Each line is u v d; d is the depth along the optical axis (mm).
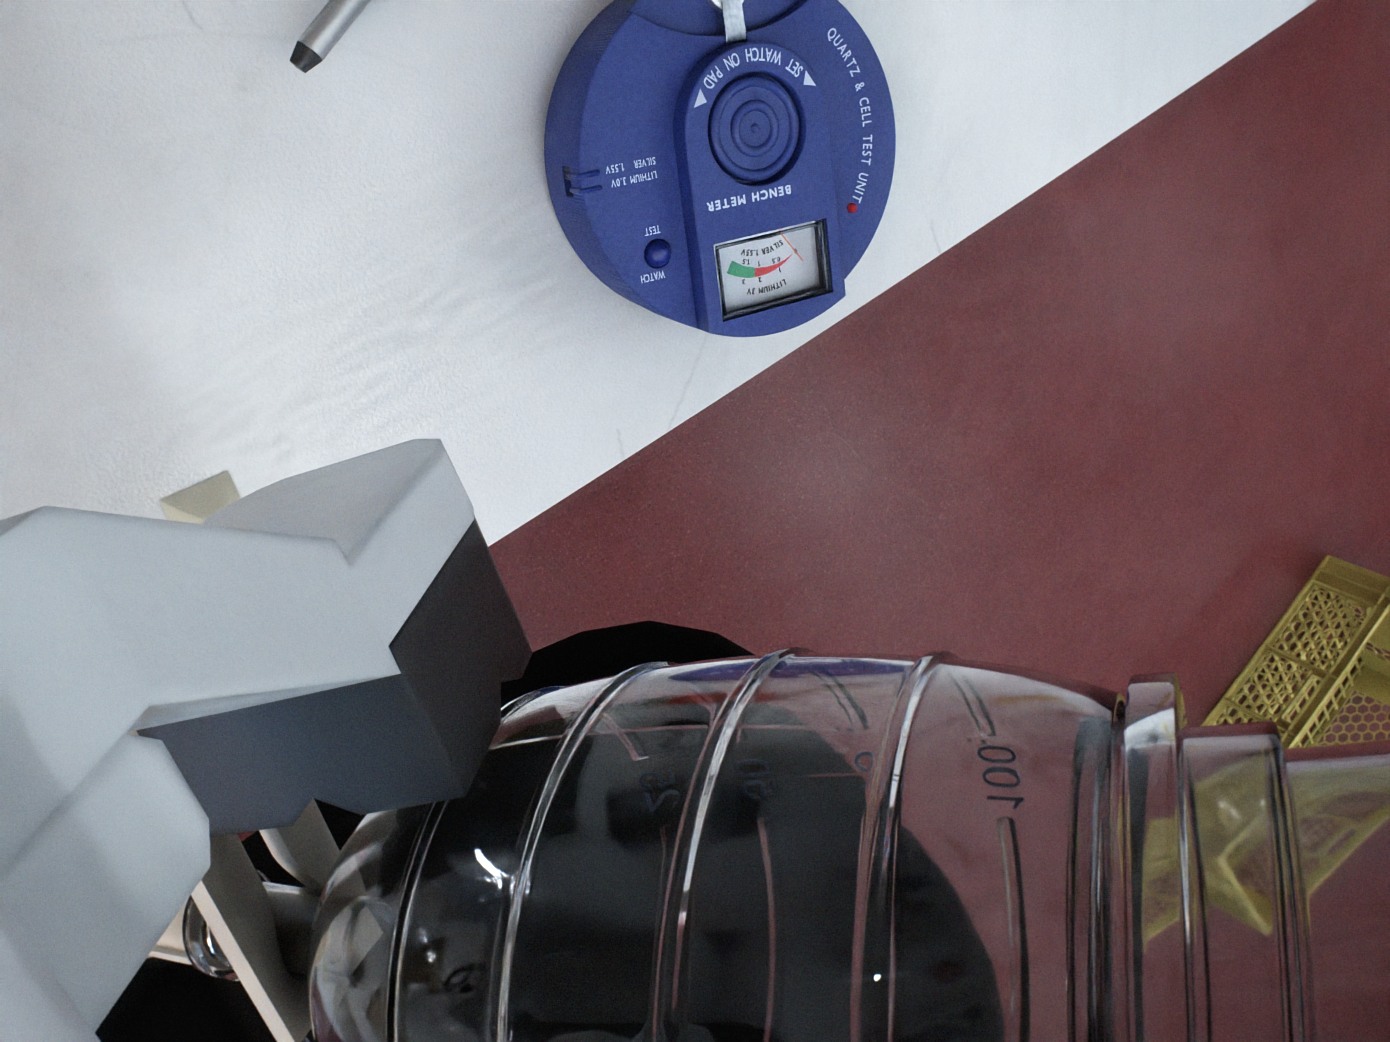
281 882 514
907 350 1530
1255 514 1937
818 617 1548
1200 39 414
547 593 1369
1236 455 1881
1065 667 1786
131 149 271
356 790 59
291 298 293
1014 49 376
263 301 290
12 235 263
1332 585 2023
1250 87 1742
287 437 299
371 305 302
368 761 58
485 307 315
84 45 262
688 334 343
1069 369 1666
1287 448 1946
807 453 1490
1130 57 400
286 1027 73
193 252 281
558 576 1371
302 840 78
